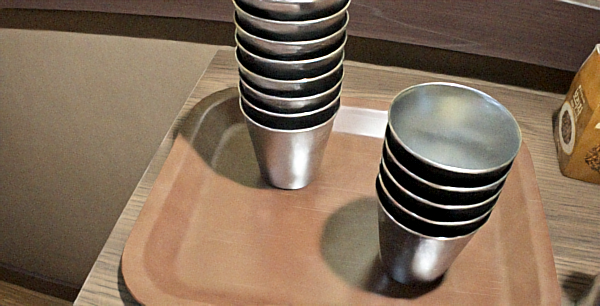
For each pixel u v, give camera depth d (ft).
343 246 1.168
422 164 0.801
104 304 1.044
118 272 1.107
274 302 1.052
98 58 2.050
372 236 1.191
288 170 1.220
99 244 3.142
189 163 1.291
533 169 1.279
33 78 2.208
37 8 1.838
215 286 1.081
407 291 1.081
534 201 1.196
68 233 3.138
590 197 1.304
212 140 1.395
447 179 0.797
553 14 1.464
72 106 2.287
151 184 1.309
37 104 2.328
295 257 1.143
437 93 0.949
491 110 0.915
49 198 2.895
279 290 1.079
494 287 1.087
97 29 1.943
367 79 1.677
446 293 1.077
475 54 1.702
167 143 1.426
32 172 2.744
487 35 1.573
